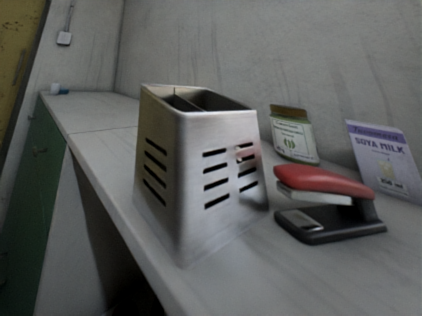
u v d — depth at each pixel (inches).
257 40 22.69
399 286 5.66
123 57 51.24
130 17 54.29
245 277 5.49
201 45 29.69
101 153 12.71
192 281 5.24
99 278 14.13
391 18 14.64
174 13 37.63
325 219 7.89
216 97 12.40
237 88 23.17
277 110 16.06
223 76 25.15
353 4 16.61
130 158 12.39
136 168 8.49
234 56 24.60
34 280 13.31
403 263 6.47
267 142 18.81
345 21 16.75
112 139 15.50
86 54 48.83
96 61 50.12
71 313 12.66
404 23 14.07
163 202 7.24
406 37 13.83
